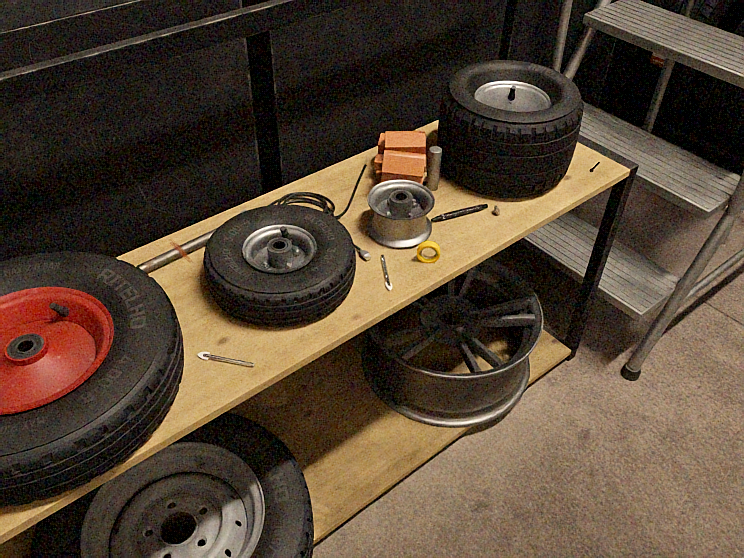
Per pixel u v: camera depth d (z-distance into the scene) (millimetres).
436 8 1536
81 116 1148
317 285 1082
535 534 1524
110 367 918
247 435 1456
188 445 1452
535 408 1772
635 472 1642
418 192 1288
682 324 2000
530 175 1323
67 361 972
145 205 1323
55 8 1036
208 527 1357
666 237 2289
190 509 1385
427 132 1560
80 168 1197
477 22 1648
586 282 1706
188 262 1224
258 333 1104
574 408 1774
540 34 1833
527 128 1263
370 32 1450
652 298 1725
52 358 964
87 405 869
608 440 1706
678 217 2369
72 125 1147
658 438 1713
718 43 1657
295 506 1342
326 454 1605
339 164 1460
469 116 1291
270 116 1430
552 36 1872
